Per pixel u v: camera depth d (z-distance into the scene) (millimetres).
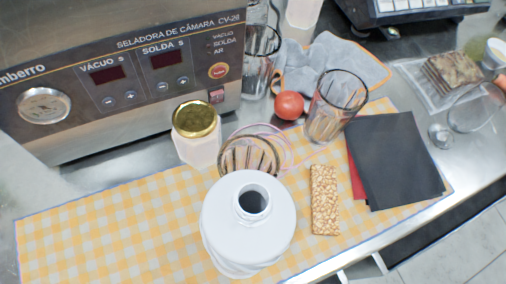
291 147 513
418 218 468
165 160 485
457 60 605
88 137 421
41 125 357
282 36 650
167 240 423
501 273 1098
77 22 266
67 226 419
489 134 567
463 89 600
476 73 592
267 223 210
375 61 632
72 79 319
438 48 682
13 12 227
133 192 454
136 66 344
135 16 289
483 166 527
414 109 579
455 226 550
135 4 277
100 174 464
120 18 283
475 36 727
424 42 687
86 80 329
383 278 1073
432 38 698
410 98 593
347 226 453
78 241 411
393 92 596
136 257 408
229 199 216
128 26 295
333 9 714
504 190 597
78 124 386
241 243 210
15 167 456
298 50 579
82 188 451
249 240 209
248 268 234
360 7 594
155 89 392
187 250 419
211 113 413
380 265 483
